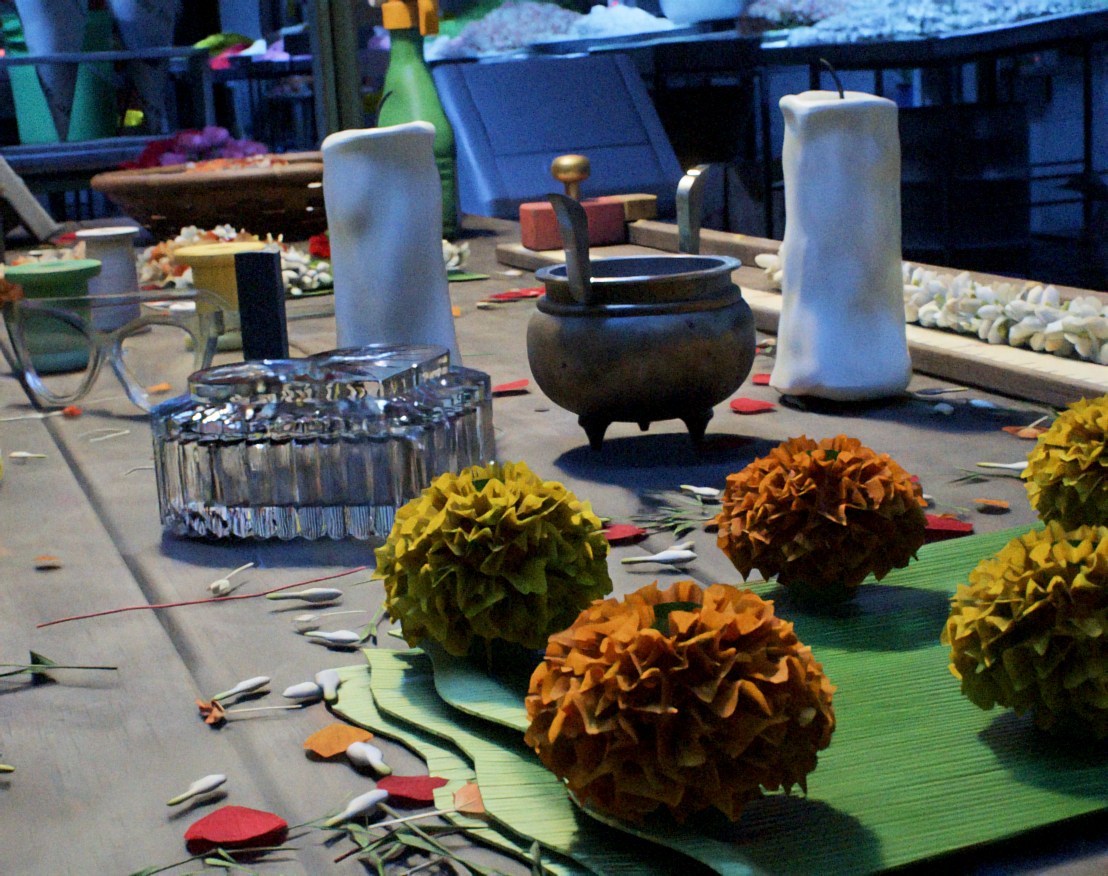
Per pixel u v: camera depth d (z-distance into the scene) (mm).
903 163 5703
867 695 397
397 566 421
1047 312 734
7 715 434
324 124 1952
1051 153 7987
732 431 698
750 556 458
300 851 347
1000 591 361
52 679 458
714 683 316
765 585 481
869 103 701
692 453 665
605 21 8309
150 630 494
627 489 617
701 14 8424
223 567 551
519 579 414
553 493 424
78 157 2680
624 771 317
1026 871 322
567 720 322
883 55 5349
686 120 7153
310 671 452
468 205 2867
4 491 673
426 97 1463
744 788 314
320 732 401
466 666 423
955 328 802
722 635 328
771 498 454
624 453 671
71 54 2673
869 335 719
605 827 341
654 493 609
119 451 732
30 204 1622
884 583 480
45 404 851
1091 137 6651
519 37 9278
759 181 7055
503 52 9187
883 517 450
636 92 3016
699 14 8430
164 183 1541
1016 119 5618
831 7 6447
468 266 1305
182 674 456
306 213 1566
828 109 702
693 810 331
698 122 7161
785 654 326
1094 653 350
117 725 423
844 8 6441
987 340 787
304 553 561
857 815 336
